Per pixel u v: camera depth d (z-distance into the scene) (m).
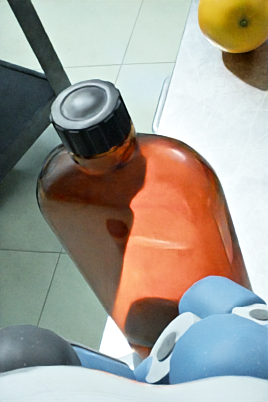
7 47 2.143
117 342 0.480
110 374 0.099
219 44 0.579
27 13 1.477
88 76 1.961
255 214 0.509
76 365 0.101
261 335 0.117
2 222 1.738
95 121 0.299
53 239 1.665
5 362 0.102
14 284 1.620
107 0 2.144
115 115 0.303
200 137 0.565
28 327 0.109
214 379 0.100
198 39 0.632
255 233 0.500
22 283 1.616
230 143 0.553
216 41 0.578
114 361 0.138
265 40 0.584
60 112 0.308
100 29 2.069
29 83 1.707
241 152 0.545
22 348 0.103
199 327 0.128
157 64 1.914
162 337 0.145
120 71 1.937
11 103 1.682
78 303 1.545
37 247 1.664
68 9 2.171
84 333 1.498
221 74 0.599
